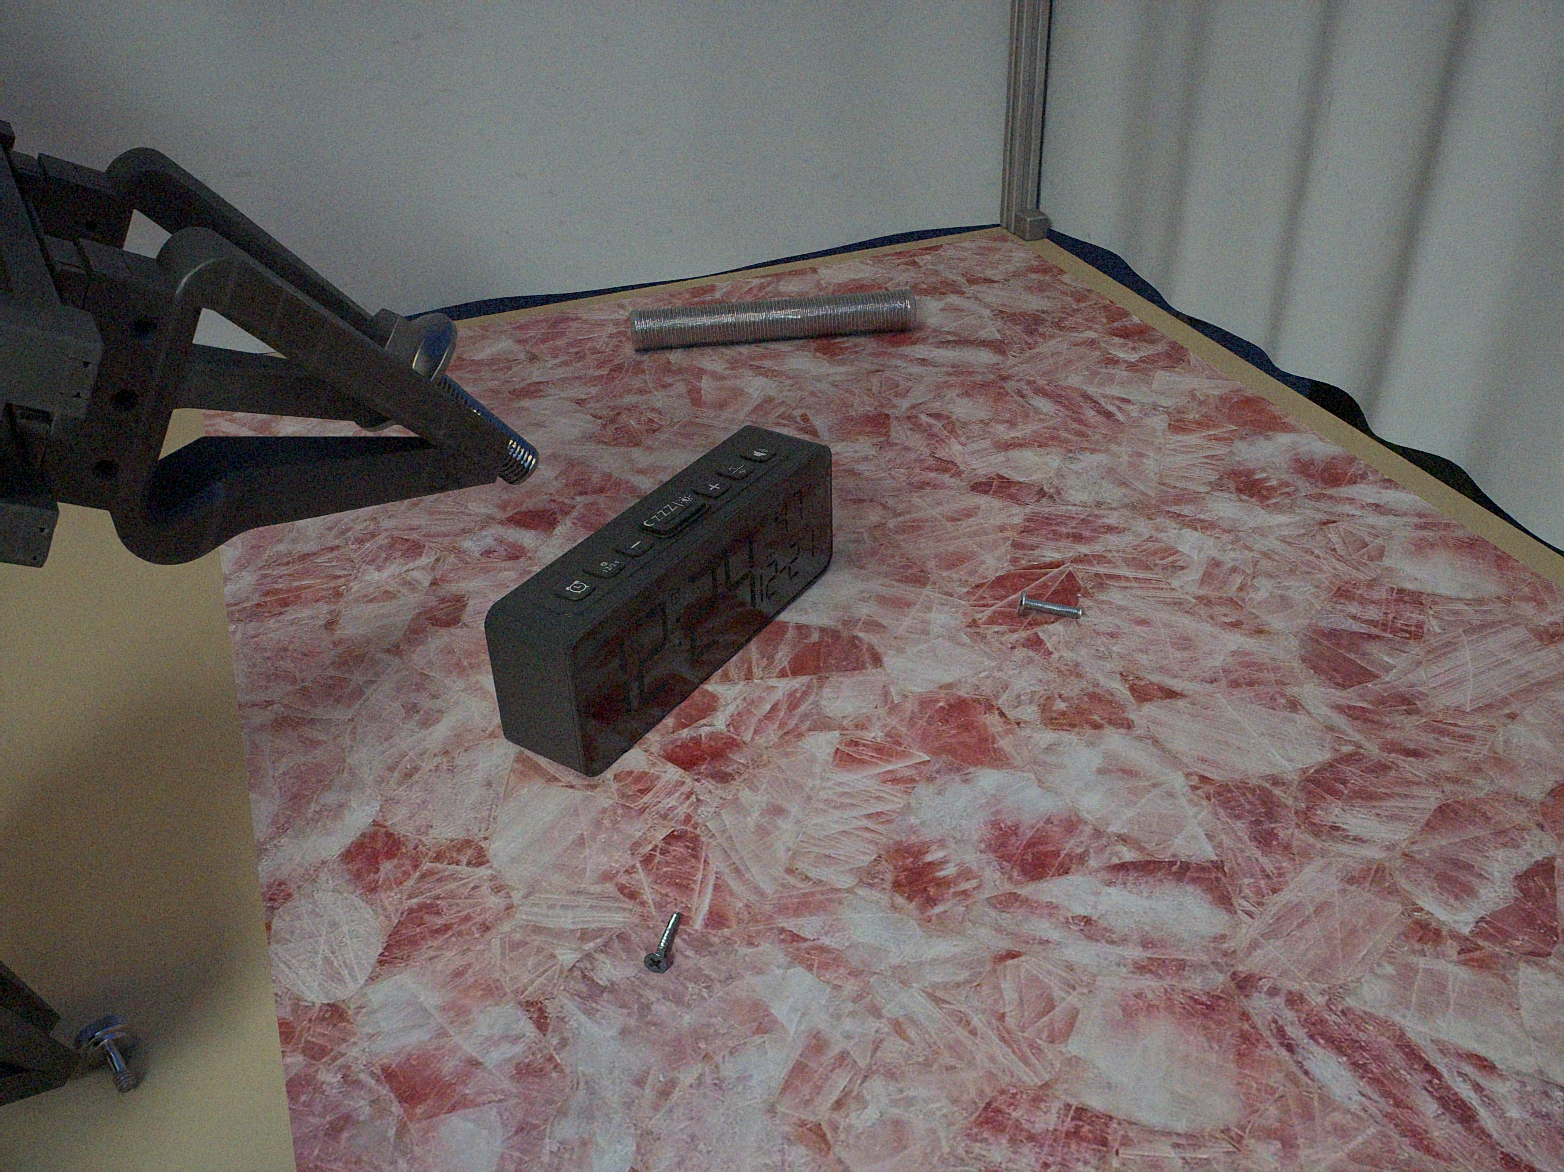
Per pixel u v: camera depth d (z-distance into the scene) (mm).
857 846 527
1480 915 489
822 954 484
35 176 259
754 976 477
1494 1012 454
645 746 578
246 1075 451
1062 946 483
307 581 689
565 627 528
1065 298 954
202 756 584
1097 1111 429
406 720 597
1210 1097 432
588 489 756
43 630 664
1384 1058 441
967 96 1027
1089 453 773
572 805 550
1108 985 469
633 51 919
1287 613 642
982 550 694
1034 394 835
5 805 562
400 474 270
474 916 503
